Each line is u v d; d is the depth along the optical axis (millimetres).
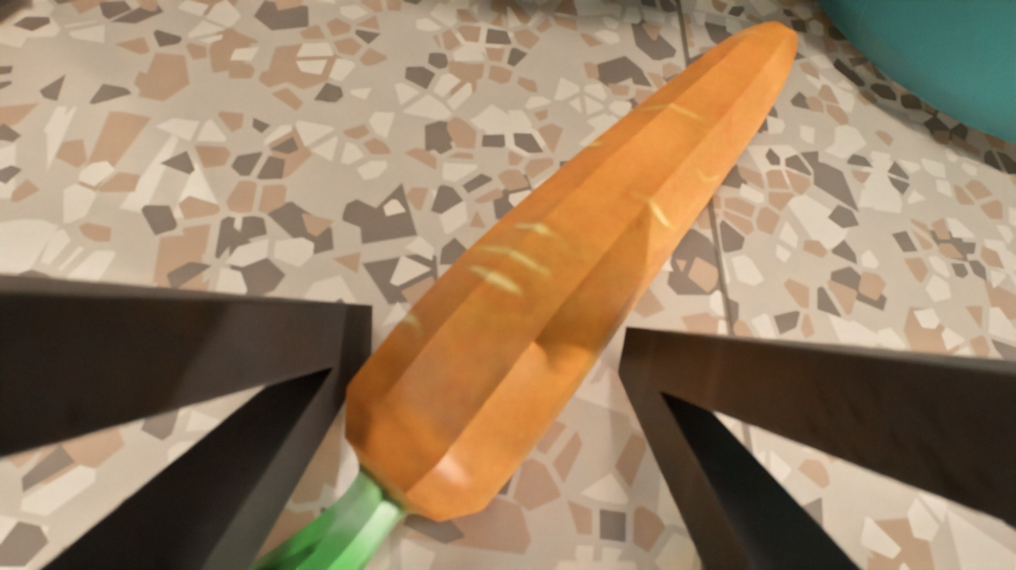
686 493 73
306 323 68
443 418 72
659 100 110
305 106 125
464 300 79
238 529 58
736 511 64
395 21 143
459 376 74
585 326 83
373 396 75
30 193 105
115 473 87
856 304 127
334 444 94
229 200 111
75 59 120
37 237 101
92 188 107
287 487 69
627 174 95
